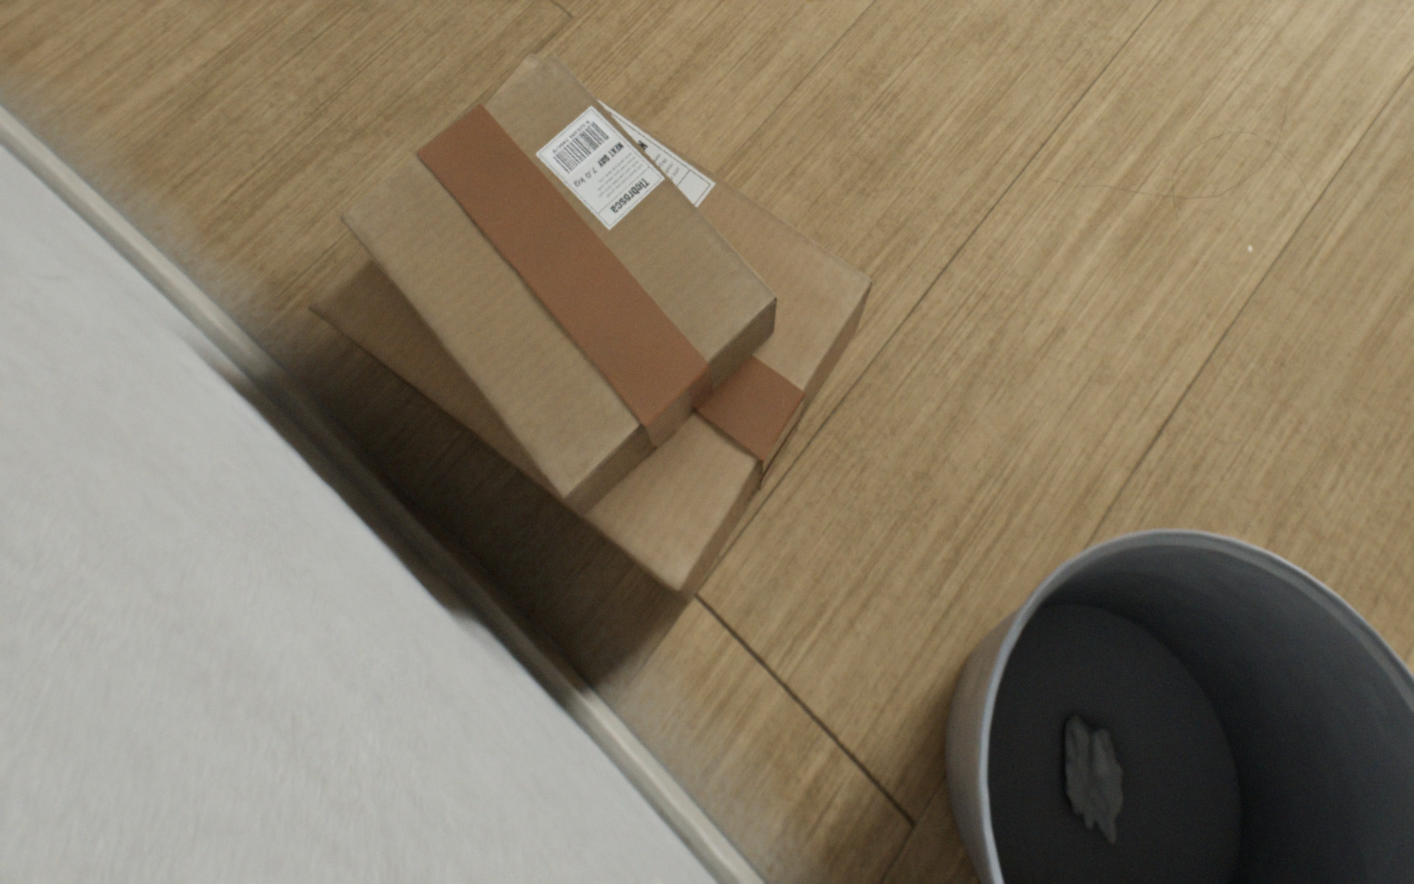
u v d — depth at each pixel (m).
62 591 0.299
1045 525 0.944
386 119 1.069
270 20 1.107
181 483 0.473
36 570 0.298
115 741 0.258
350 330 0.845
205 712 0.307
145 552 0.370
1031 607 0.683
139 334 0.684
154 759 0.265
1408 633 0.925
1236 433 0.977
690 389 0.754
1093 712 0.892
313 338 0.989
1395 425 0.985
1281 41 1.125
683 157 0.903
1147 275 1.028
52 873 0.206
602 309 0.763
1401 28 1.134
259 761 0.309
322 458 0.842
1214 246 1.040
